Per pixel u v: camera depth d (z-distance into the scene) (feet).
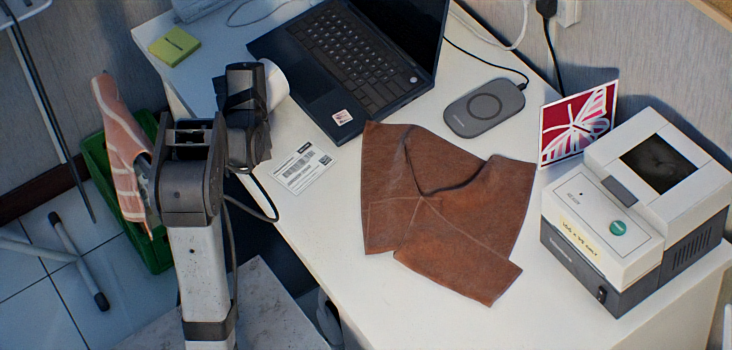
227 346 4.564
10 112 8.736
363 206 5.757
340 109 6.191
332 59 6.480
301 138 6.148
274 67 6.179
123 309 8.583
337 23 6.692
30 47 8.510
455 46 6.515
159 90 9.527
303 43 6.600
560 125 5.636
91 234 9.131
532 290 5.312
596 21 5.746
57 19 8.513
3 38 8.324
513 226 5.574
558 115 5.578
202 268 4.415
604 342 5.078
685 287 5.235
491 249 5.481
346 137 6.047
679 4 5.088
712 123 5.268
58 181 9.361
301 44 6.605
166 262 8.745
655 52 5.415
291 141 6.140
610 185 5.072
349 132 6.064
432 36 6.141
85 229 9.174
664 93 5.501
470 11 6.925
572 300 5.250
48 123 8.969
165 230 8.497
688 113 5.400
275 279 5.491
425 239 5.504
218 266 4.422
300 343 5.222
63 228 9.121
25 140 8.977
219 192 4.361
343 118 6.139
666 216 4.911
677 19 5.150
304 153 6.062
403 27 6.353
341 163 5.992
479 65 6.401
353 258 5.549
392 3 6.383
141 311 8.553
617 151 5.198
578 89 6.205
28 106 8.807
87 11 8.635
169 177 4.227
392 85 6.284
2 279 8.901
